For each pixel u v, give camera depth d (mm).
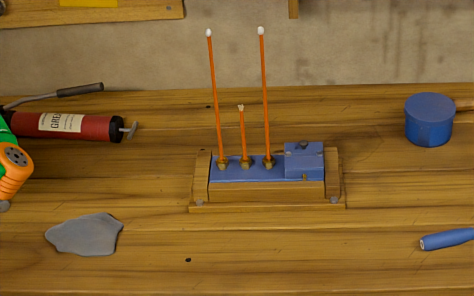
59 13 1743
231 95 1844
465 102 1717
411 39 1768
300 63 1826
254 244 1463
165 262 1442
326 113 1764
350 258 1417
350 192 1555
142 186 1613
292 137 1705
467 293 1353
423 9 1717
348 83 1854
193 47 1814
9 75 1888
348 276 1384
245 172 1545
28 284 1418
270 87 1859
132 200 1582
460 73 1818
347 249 1435
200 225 1512
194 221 1522
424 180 1566
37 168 1683
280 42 1793
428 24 1740
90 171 1662
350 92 1822
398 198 1531
